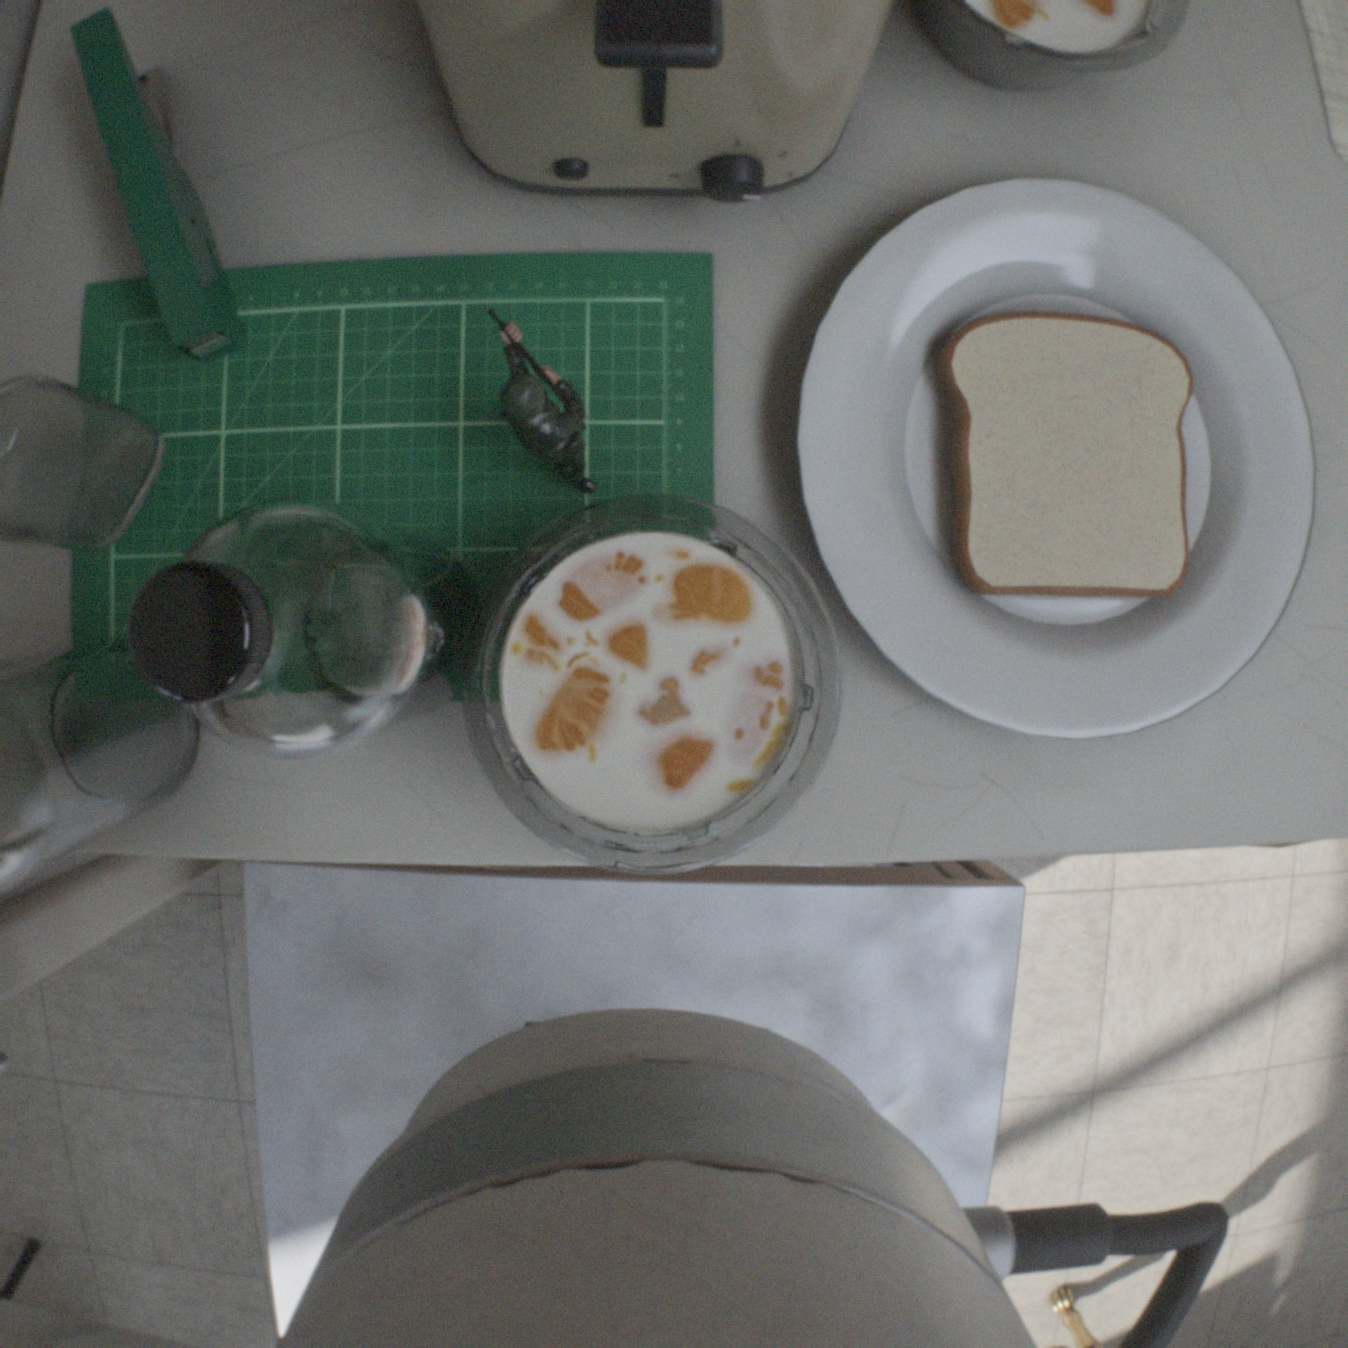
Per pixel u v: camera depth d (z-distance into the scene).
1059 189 0.387
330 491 0.404
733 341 0.407
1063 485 0.394
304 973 0.572
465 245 0.403
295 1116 0.576
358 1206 0.092
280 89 0.397
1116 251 0.391
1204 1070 1.375
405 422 0.403
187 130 0.396
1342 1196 1.397
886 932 0.579
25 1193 1.343
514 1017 0.576
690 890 0.575
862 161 0.405
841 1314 0.061
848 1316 0.061
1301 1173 1.392
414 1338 0.061
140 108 0.341
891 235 0.386
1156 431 0.394
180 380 0.400
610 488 0.406
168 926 1.328
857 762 0.417
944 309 0.395
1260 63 0.406
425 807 0.413
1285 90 0.406
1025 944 1.357
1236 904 1.363
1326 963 1.373
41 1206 1.344
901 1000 0.581
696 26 0.242
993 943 0.581
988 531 0.394
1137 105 0.406
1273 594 0.397
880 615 0.394
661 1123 0.087
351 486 0.404
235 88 0.396
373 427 0.403
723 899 0.575
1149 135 0.406
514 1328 0.060
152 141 0.345
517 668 0.361
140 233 0.349
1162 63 0.405
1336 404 0.414
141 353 0.399
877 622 0.394
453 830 0.414
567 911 0.574
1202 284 0.391
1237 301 0.391
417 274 0.400
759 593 0.361
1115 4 0.356
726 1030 0.144
